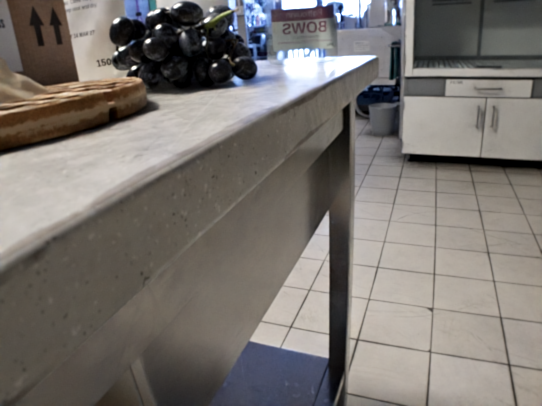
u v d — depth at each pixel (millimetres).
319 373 737
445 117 2325
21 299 77
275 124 201
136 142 158
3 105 202
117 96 209
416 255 1529
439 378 970
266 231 381
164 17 311
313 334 1178
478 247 1534
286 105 216
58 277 86
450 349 1058
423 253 1537
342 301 677
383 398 936
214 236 230
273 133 199
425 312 1215
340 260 647
